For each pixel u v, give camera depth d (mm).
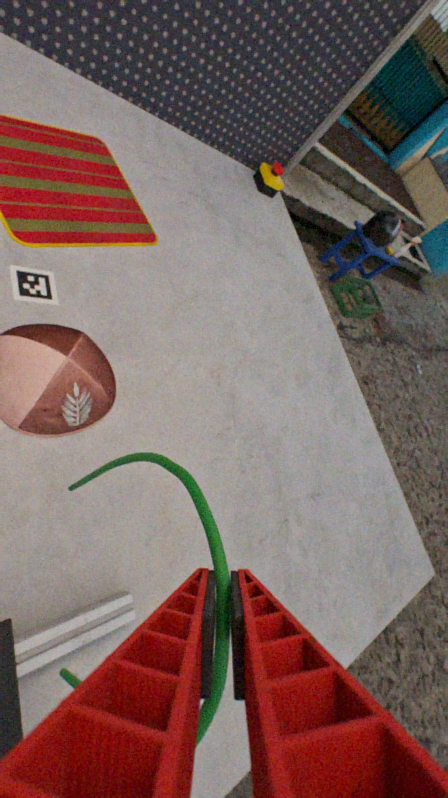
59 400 419
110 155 718
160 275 675
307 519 661
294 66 863
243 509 580
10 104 613
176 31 737
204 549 510
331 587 632
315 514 680
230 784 413
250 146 1040
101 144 715
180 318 663
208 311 720
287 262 1019
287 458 693
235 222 927
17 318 474
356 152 4037
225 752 423
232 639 73
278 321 867
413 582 788
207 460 574
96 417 472
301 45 824
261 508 604
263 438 674
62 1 650
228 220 909
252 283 862
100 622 375
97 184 663
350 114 4188
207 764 406
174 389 589
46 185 588
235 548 542
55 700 348
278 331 850
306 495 685
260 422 686
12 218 525
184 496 523
